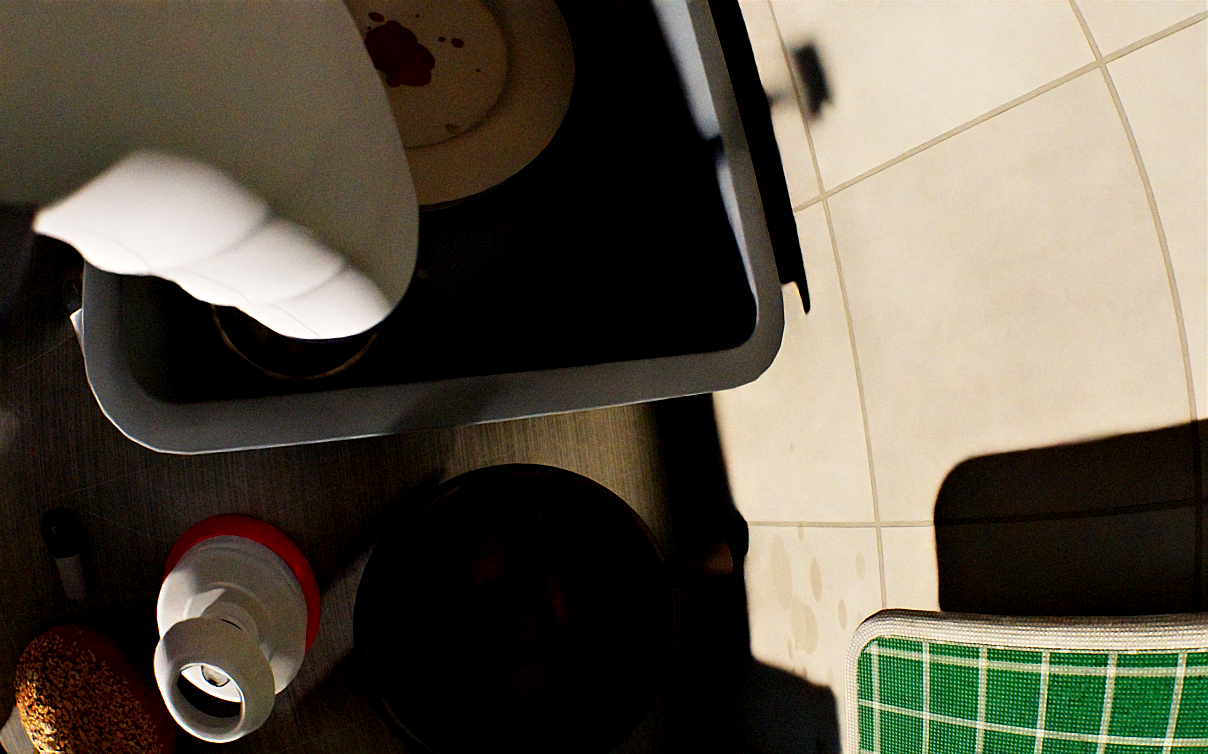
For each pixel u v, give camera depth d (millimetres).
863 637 196
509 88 366
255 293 67
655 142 335
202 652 118
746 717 349
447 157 334
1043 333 200
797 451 316
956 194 229
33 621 203
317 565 294
